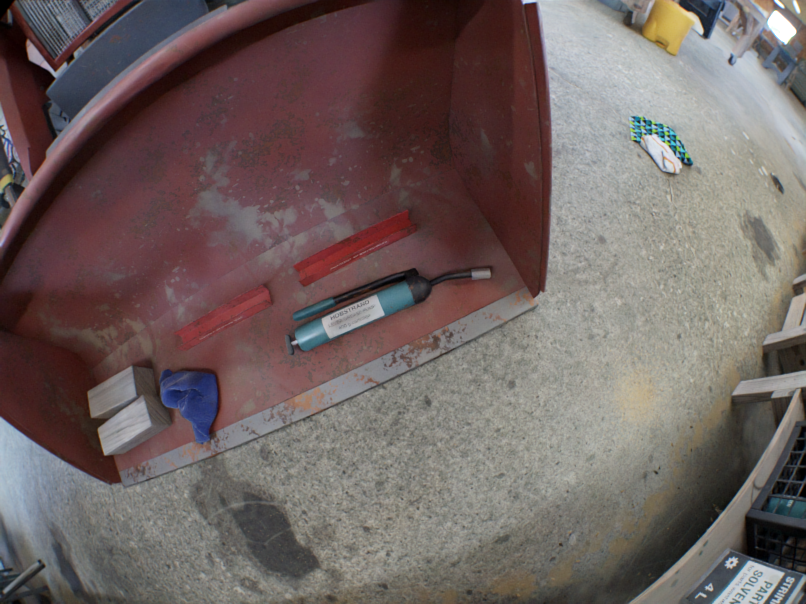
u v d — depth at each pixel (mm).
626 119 903
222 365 677
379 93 510
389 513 607
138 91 189
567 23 1143
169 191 451
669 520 552
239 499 609
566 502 597
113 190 353
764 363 643
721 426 608
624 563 532
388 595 547
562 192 800
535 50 308
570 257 748
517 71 363
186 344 656
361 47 394
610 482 602
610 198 798
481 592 543
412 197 763
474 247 738
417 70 487
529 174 493
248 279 721
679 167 834
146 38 324
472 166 682
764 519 227
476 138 595
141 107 269
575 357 685
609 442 629
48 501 519
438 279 679
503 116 466
